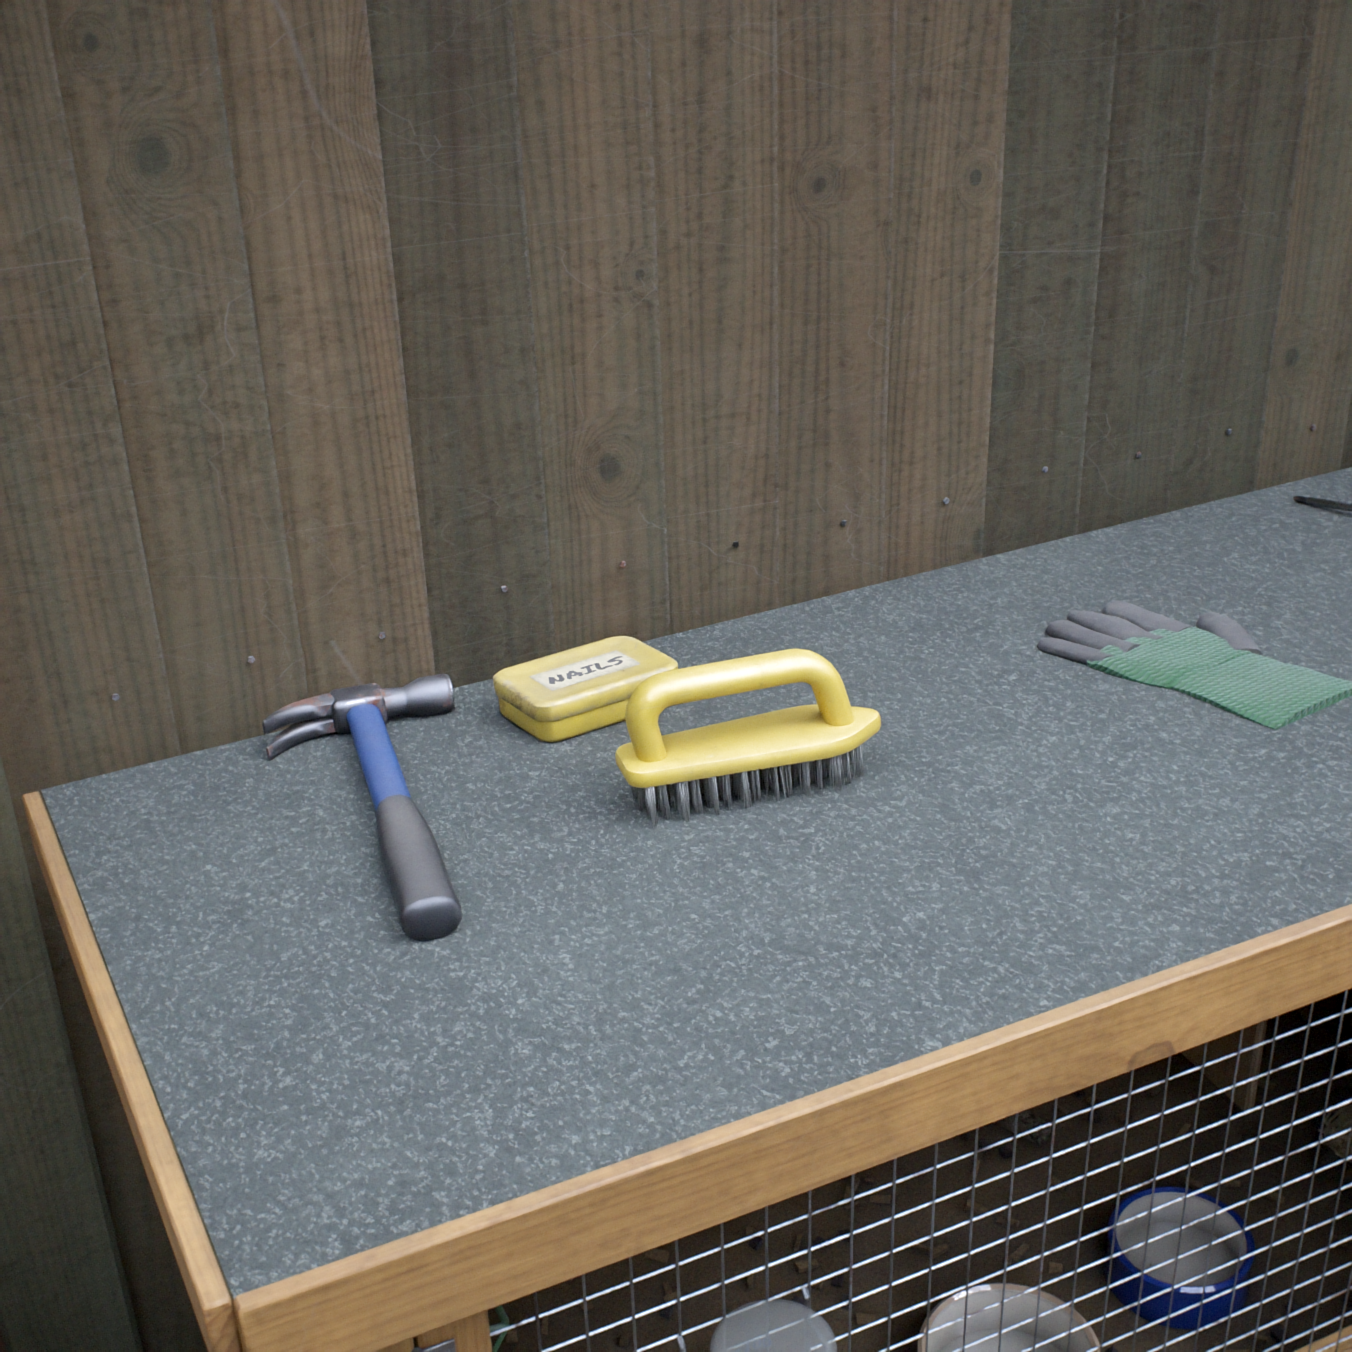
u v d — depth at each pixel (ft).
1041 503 5.419
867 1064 2.942
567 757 4.081
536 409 4.581
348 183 4.156
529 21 4.201
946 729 4.053
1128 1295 4.734
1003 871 3.467
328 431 4.402
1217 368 5.496
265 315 4.234
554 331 4.551
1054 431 5.321
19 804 4.502
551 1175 2.751
